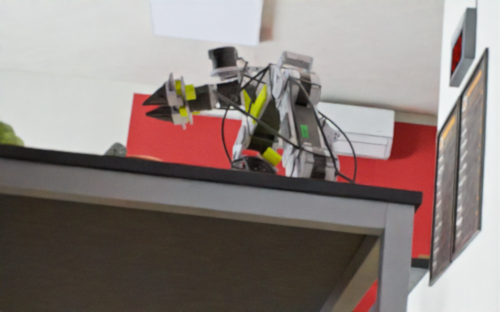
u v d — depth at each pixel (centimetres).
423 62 653.8
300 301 243.6
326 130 274.0
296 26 623.9
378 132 703.7
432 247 465.8
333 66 671.4
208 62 682.6
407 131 727.5
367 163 719.6
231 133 719.0
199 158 713.0
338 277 218.7
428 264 472.7
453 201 427.9
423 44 630.7
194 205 166.0
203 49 664.9
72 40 668.8
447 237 436.1
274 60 670.9
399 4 587.1
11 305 281.8
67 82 721.2
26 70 720.2
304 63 231.9
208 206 166.1
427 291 472.7
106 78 721.5
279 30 630.8
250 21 613.8
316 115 208.9
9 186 164.4
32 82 719.6
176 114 260.4
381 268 166.6
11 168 165.1
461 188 418.2
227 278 228.6
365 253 186.3
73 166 166.1
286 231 190.0
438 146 478.3
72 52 686.1
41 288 256.9
